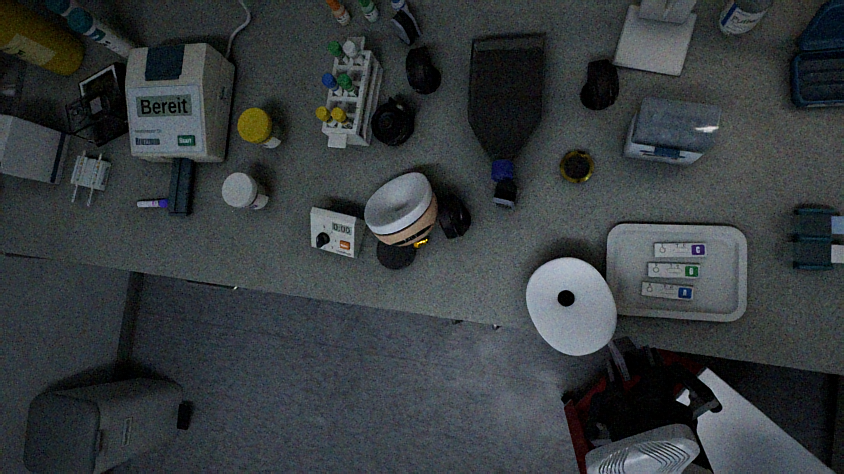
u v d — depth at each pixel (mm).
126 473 1890
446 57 743
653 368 477
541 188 688
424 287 720
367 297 741
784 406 1343
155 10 904
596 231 664
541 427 1507
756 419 754
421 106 747
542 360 1525
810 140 606
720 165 630
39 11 985
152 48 783
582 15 695
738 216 619
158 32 897
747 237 615
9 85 1237
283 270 783
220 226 822
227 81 813
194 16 878
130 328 1917
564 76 694
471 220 710
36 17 848
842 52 592
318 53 803
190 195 844
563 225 676
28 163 864
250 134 740
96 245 889
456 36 742
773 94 621
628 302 643
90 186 885
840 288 583
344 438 1670
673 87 654
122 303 1878
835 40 590
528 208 691
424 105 746
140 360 1921
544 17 709
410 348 1639
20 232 942
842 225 575
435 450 1586
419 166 739
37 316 1556
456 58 739
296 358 1744
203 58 755
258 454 1749
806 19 619
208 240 826
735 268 610
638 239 647
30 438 1499
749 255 612
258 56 834
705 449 769
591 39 689
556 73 697
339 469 1665
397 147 751
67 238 909
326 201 774
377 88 765
